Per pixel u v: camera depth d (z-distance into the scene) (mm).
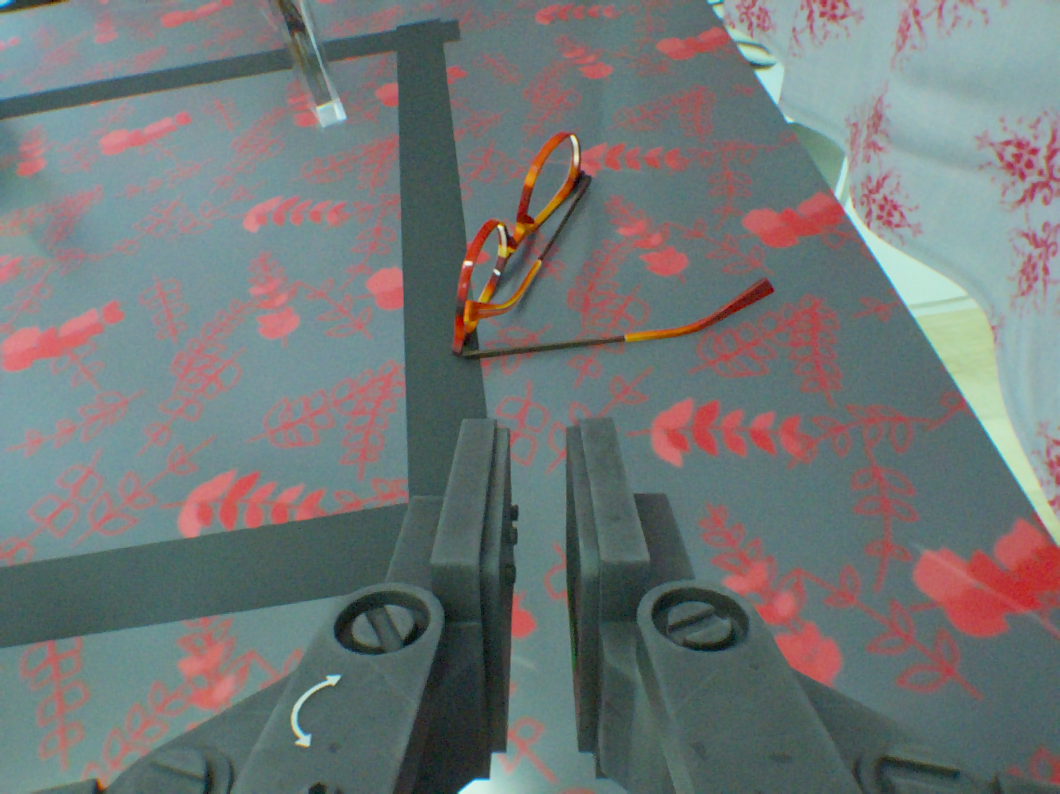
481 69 463
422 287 338
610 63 450
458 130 420
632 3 499
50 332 349
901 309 298
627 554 73
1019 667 207
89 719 228
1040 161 244
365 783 51
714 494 254
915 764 56
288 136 438
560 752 207
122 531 271
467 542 76
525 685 220
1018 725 198
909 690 207
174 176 424
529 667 223
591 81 439
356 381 306
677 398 282
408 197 384
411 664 63
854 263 317
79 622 249
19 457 300
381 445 283
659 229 346
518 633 231
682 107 410
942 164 279
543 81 445
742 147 380
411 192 386
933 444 257
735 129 391
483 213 369
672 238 341
